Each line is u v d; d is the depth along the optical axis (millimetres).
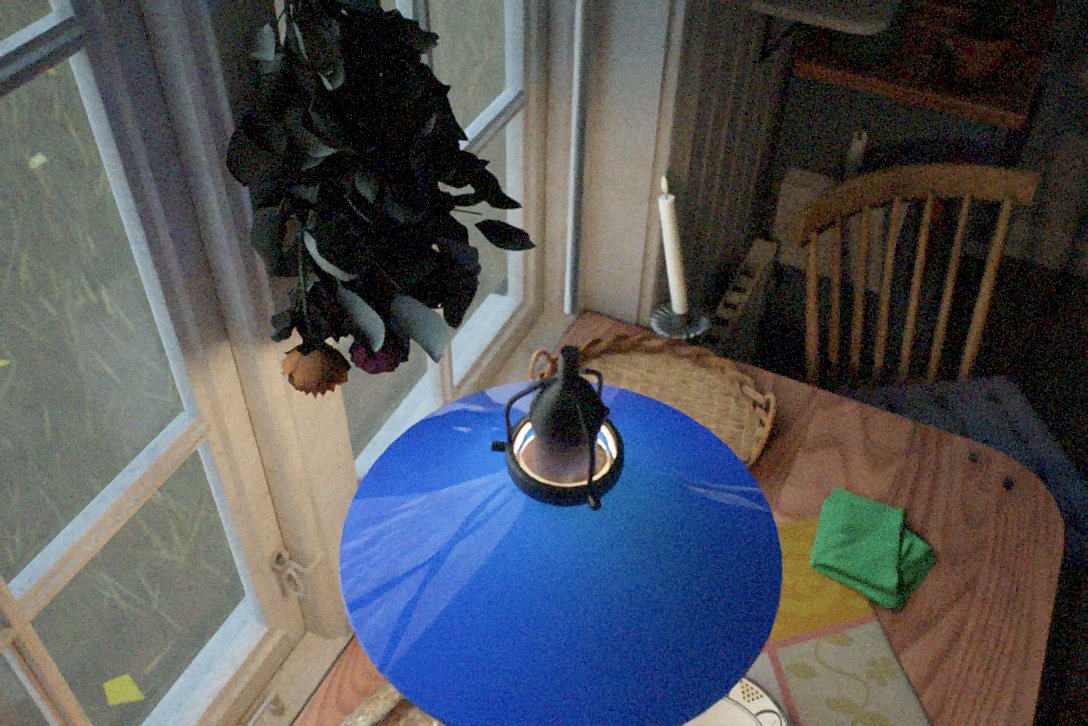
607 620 589
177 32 658
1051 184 2673
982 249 2798
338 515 1049
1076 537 1570
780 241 2113
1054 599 1198
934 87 1823
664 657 592
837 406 1403
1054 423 2408
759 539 661
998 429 1712
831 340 1746
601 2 1228
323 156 664
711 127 1562
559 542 595
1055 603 1197
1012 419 1737
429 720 996
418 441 706
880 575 1184
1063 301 2707
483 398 740
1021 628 1170
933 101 1812
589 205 1431
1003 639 1160
